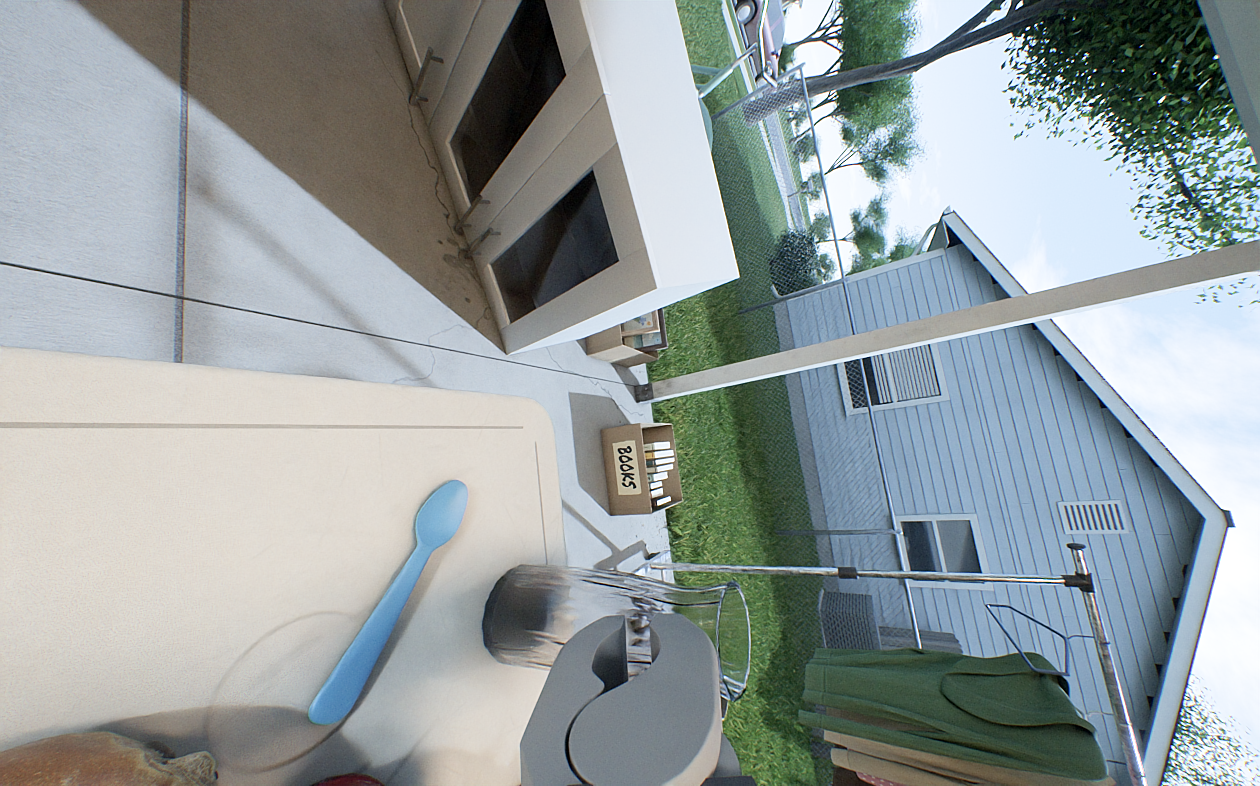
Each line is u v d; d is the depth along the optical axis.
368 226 1.001
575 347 1.694
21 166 0.572
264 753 0.194
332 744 0.217
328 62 0.985
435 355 1.103
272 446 0.217
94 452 0.166
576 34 0.725
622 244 0.812
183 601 0.180
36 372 0.157
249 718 0.192
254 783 0.189
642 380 2.196
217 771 0.180
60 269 0.586
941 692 1.194
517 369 1.371
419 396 0.296
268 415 0.218
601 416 1.777
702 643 0.166
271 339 0.790
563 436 1.523
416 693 0.259
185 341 0.686
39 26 0.608
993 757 0.940
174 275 0.688
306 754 0.207
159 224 0.683
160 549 0.177
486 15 0.873
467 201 1.199
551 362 1.537
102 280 0.618
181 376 0.192
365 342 0.946
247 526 0.203
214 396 0.200
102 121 0.647
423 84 1.148
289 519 0.218
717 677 0.143
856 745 1.192
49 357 0.161
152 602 0.172
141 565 0.172
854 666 1.425
